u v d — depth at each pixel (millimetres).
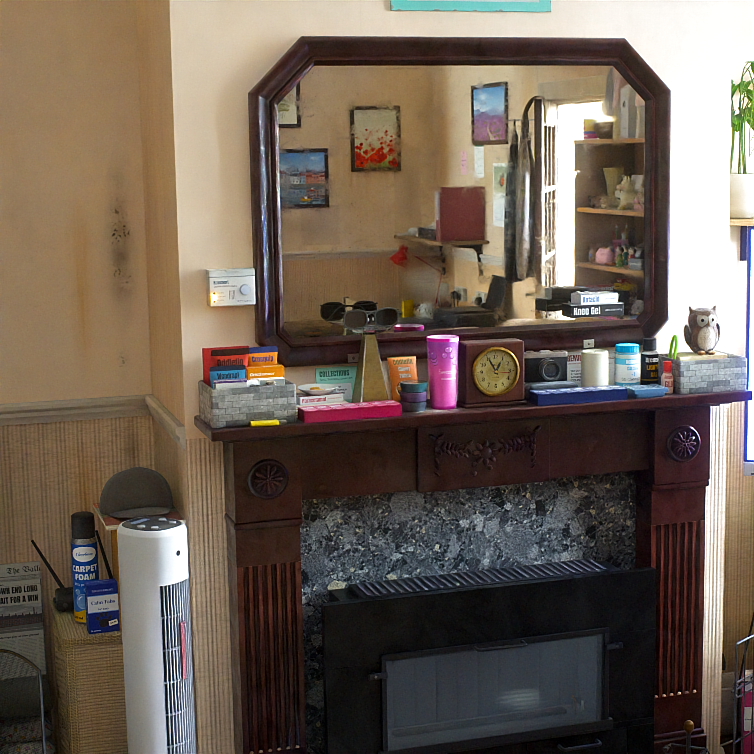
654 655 3636
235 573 3395
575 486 3698
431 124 3470
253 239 3380
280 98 3349
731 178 4127
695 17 3645
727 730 4522
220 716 3527
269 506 3364
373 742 3445
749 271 3944
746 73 4263
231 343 3412
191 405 3404
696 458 3673
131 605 3243
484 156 3519
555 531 3698
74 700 3457
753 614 4188
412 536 3587
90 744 3484
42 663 3822
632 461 3655
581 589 3551
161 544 3200
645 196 3653
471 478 3519
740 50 4247
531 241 3584
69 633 3479
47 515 3841
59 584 3733
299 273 3425
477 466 3519
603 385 3566
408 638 3435
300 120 3377
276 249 3387
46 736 3786
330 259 3442
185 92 3303
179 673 3266
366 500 3539
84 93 3725
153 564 3203
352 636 3393
